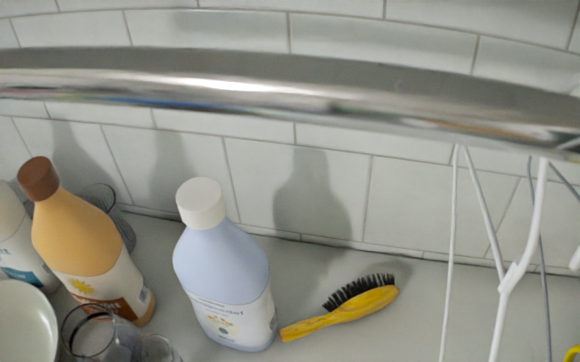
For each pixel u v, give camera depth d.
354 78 0.111
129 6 0.396
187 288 0.430
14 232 0.474
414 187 0.496
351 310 0.507
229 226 0.387
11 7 0.415
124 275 0.470
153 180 0.588
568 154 0.105
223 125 0.488
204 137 0.508
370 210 0.540
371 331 0.524
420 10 0.344
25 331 0.524
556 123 0.102
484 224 0.515
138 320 0.521
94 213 0.424
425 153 0.456
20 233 0.483
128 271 0.480
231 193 0.572
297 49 0.399
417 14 0.348
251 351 0.508
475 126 0.107
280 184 0.540
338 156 0.487
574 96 0.106
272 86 0.114
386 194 0.514
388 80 0.110
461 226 0.526
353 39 0.380
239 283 0.398
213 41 0.410
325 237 0.598
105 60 0.123
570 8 0.303
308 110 0.115
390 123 0.112
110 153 0.566
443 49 0.366
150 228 0.632
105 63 0.122
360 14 0.360
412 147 0.455
